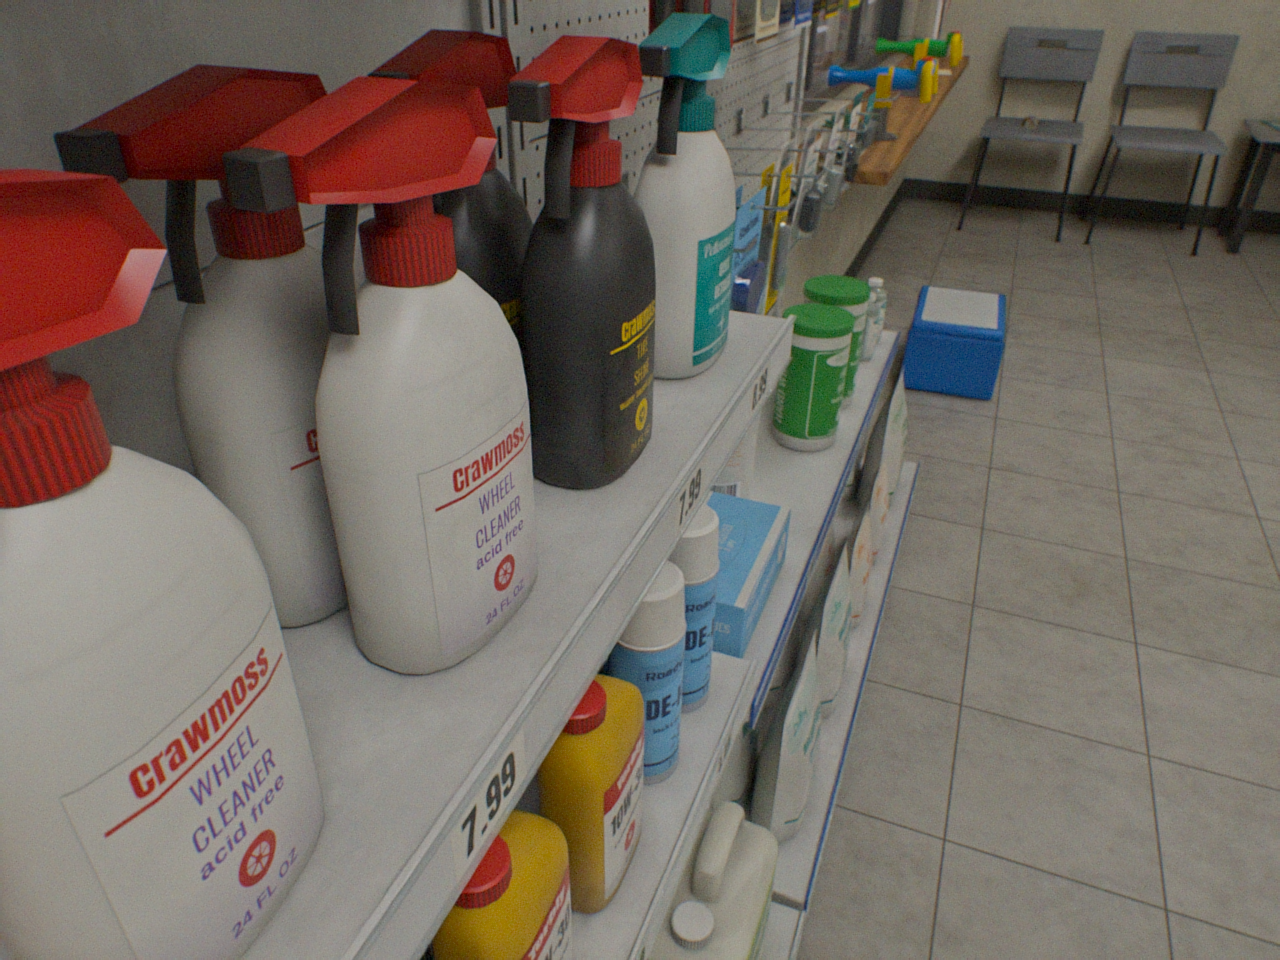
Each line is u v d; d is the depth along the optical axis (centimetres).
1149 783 147.5
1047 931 125.5
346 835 32.2
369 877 30.7
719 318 65.5
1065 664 171.5
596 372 48.2
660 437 57.7
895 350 192.9
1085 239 404.8
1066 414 261.2
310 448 37.9
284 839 29.0
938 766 150.3
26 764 20.4
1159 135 390.5
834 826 140.0
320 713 37.2
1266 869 134.1
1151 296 347.4
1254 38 390.3
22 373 19.8
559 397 49.0
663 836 77.1
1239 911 128.3
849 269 344.0
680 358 63.8
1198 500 221.8
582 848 66.3
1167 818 141.7
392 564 35.6
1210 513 216.8
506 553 39.8
